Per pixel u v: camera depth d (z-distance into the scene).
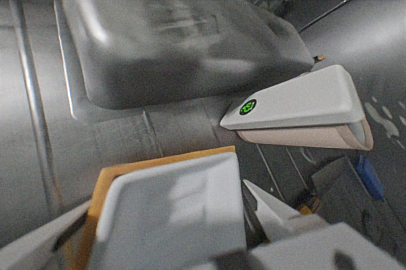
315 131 0.105
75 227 0.065
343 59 0.392
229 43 0.110
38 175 0.086
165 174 0.090
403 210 0.373
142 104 0.130
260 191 0.098
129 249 0.079
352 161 0.367
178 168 0.093
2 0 0.109
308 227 0.061
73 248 0.083
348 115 0.072
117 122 0.119
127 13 0.069
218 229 0.104
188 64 0.087
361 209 0.298
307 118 0.088
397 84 0.327
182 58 0.081
